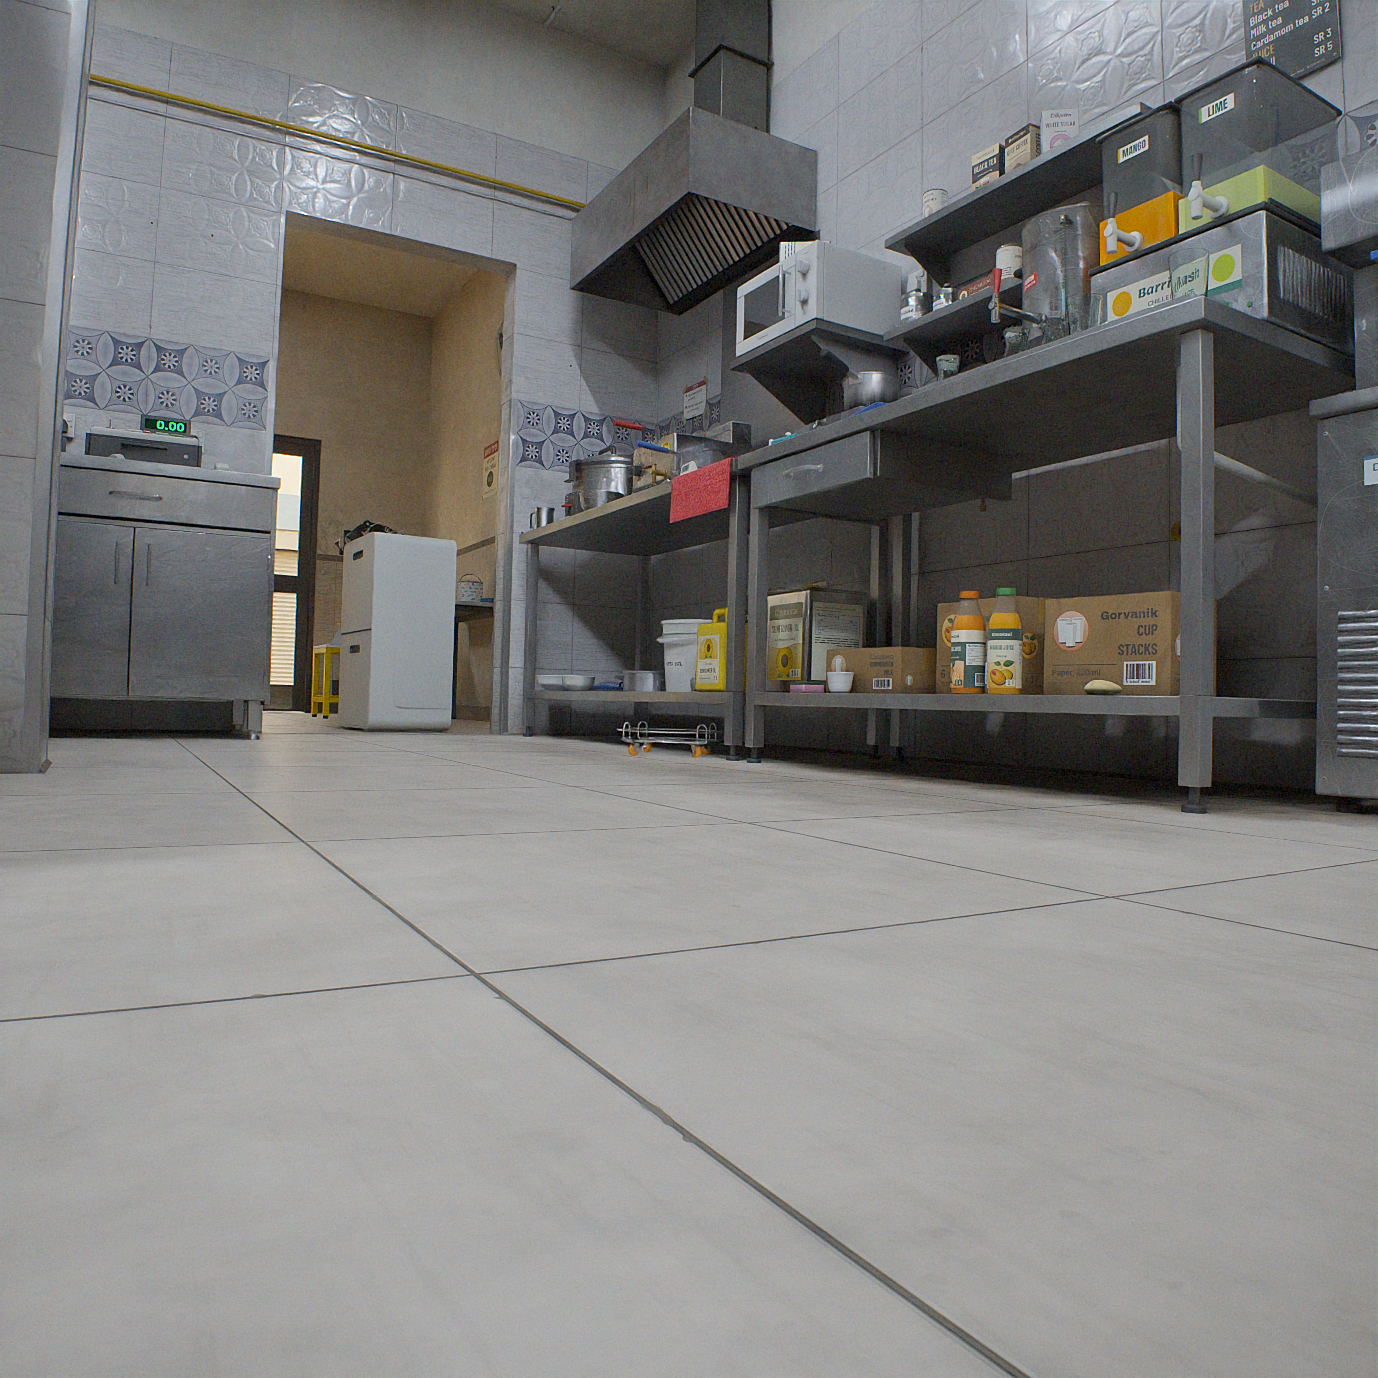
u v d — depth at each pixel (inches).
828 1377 9.69
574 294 182.75
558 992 22.83
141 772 77.64
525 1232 12.35
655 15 176.64
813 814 61.50
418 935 27.84
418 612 175.76
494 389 271.77
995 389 82.65
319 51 159.87
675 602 182.15
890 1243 12.27
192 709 150.72
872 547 128.36
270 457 156.42
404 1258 11.63
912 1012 21.91
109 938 26.08
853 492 104.87
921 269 127.09
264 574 133.40
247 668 132.28
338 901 32.01
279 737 143.50
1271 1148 14.98
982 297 108.58
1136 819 62.28
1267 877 40.67
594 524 152.98
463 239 172.26
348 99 162.29
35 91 73.27
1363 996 23.28
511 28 176.62
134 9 145.93
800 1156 14.71
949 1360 9.96
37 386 73.66
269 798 61.95
